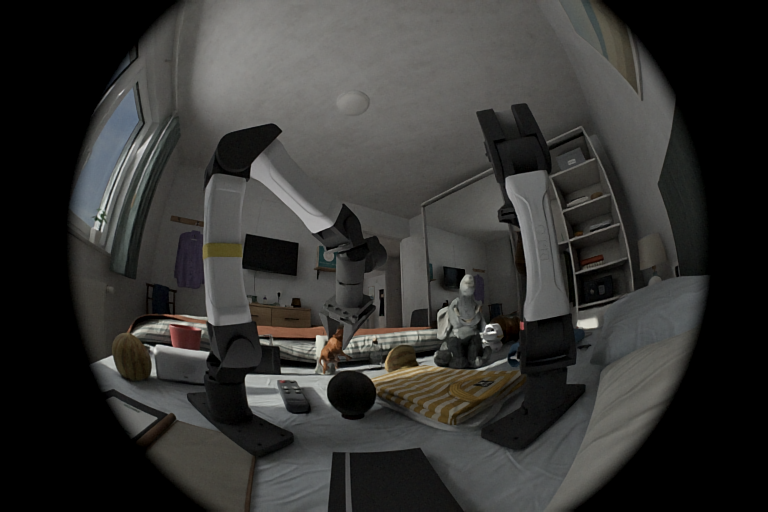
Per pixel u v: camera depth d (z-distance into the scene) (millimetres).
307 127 2069
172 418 120
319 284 3105
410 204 3867
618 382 86
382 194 3524
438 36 1147
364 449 197
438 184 3258
